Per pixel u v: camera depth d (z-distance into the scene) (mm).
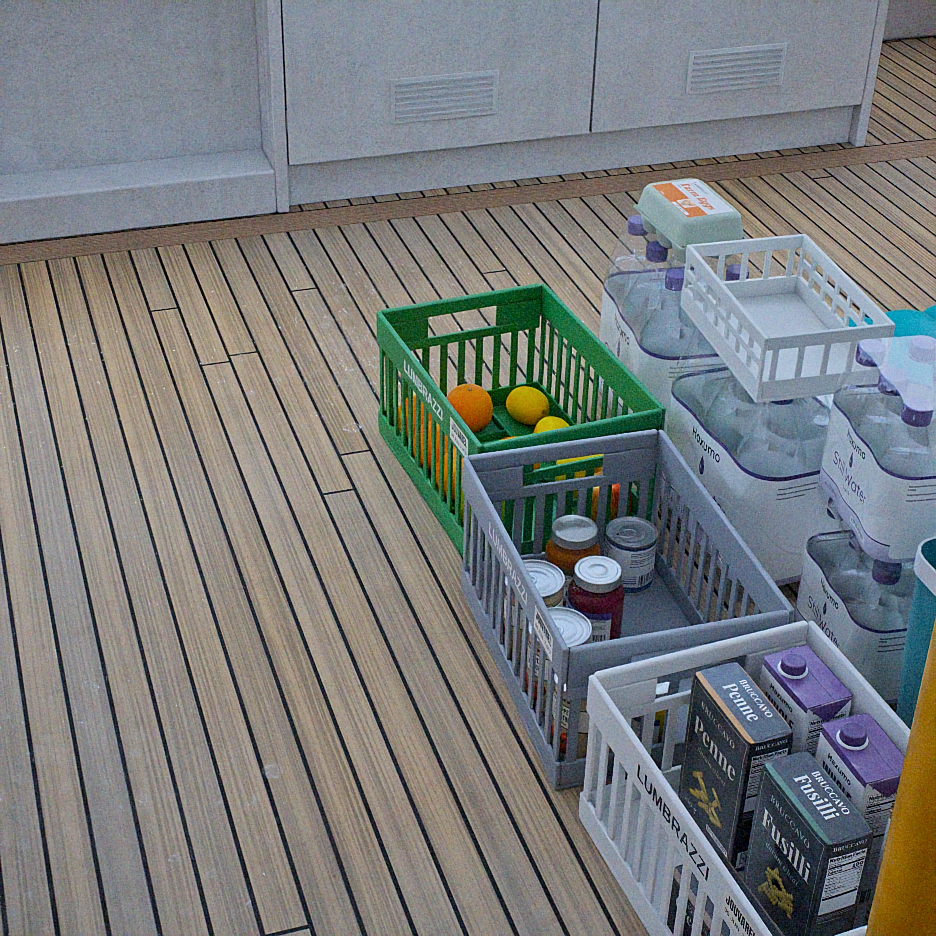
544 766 1842
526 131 3177
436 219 3096
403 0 2952
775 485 1998
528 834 1761
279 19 2897
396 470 2360
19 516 2242
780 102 3328
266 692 1946
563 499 2088
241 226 3051
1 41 2881
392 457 2389
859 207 3186
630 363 2335
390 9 2953
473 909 1671
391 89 3034
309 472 2351
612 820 1686
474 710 1927
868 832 1508
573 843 1751
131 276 2866
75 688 1945
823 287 2083
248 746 1867
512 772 1841
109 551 2178
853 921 1575
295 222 3071
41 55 2916
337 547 2197
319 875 1705
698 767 1726
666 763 1784
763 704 1653
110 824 1760
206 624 2052
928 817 1015
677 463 2025
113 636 2028
